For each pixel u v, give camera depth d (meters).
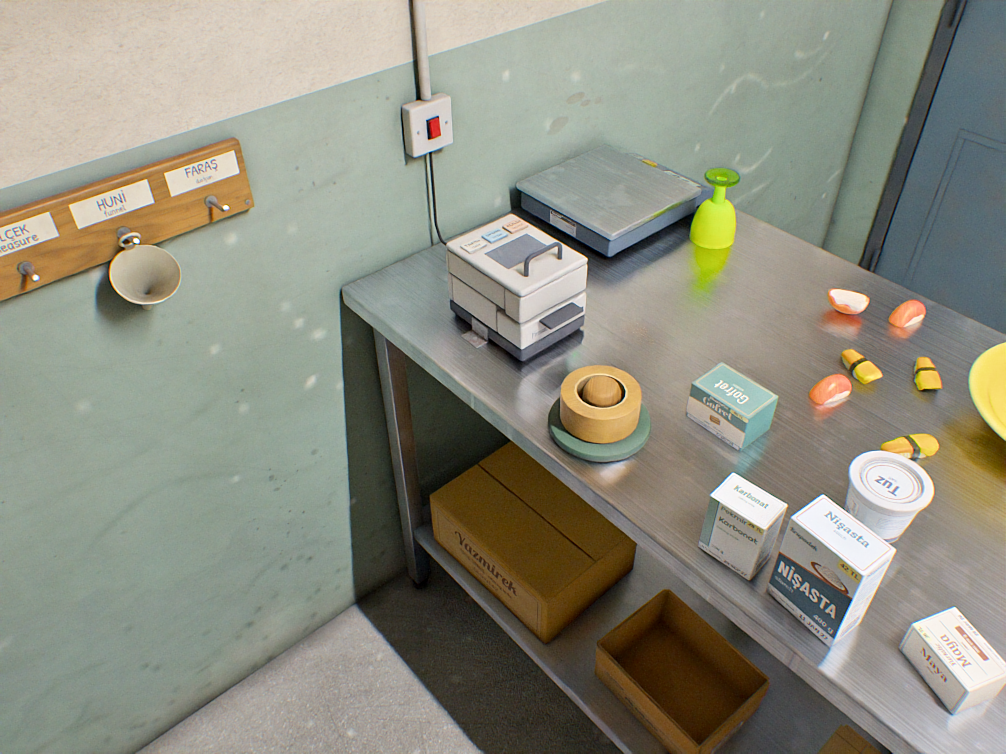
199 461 1.470
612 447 1.155
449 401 1.869
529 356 1.315
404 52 1.328
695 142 2.005
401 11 1.287
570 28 1.543
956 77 2.253
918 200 2.488
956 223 2.431
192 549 1.567
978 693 0.861
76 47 1.012
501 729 1.786
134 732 1.719
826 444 1.178
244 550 1.664
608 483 1.125
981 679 0.856
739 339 1.357
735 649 1.543
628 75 1.718
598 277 1.493
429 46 1.354
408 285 1.477
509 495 1.767
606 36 1.617
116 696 1.629
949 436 1.188
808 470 1.141
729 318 1.399
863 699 0.893
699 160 2.056
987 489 1.113
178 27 1.079
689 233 1.598
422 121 1.384
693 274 1.498
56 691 1.517
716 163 2.116
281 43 1.183
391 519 1.949
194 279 1.281
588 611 1.729
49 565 1.368
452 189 1.548
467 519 1.719
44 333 1.165
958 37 2.205
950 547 1.042
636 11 1.638
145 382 1.315
